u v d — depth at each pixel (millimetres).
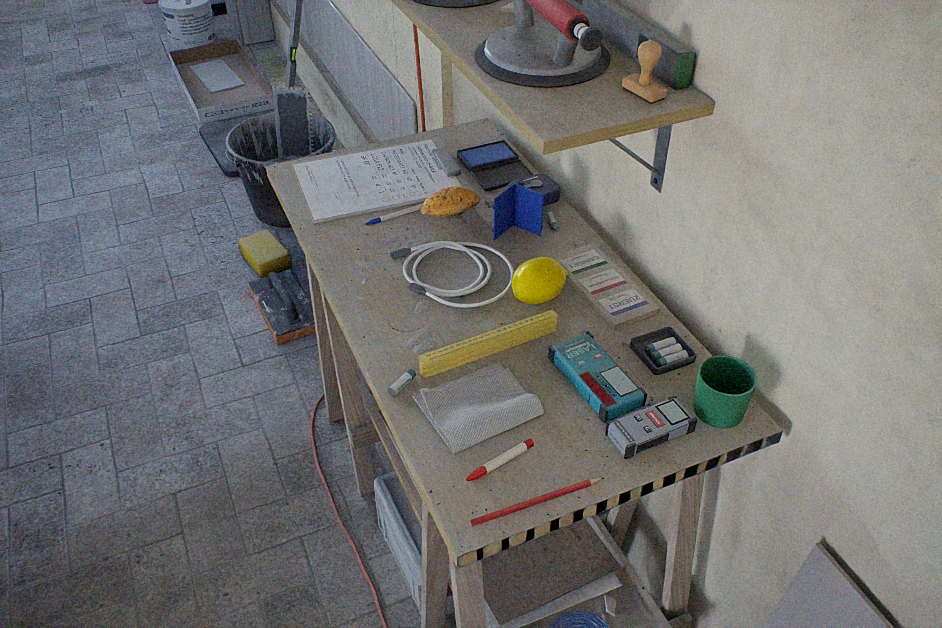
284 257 2653
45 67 3817
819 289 1074
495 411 1178
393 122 2516
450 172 1676
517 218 1544
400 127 2463
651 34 1207
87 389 2295
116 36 4076
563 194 1681
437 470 1132
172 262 2722
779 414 1223
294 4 3124
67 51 3947
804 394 1158
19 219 2908
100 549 1916
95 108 3517
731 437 1175
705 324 1337
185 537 1939
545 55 1215
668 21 1213
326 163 1722
